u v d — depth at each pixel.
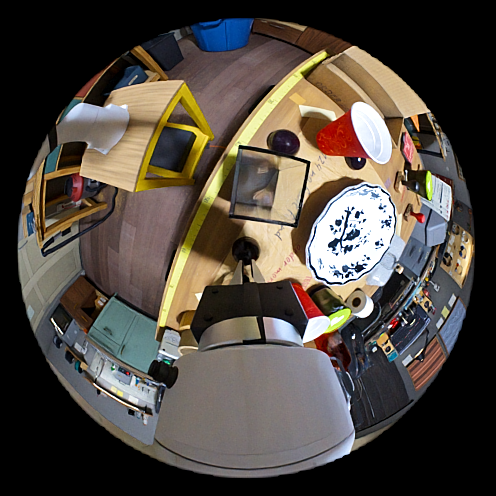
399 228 0.252
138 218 1.013
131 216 0.996
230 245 0.245
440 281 0.509
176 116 0.687
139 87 0.142
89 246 1.053
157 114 0.224
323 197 0.216
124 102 0.158
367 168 0.189
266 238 0.243
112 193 0.872
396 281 1.370
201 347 0.061
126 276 1.262
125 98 0.149
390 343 0.975
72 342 0.468
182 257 0.248
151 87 0.160
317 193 0.213
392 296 1.341
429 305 0.537
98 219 0.946
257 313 0.072
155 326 1.394
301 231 0.241
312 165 0.192
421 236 0.677
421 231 0.644
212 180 0.197
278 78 0.557
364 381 0.905
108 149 0.229
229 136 0.817
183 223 1.075
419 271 0.756
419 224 0.636
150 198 0.956
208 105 0.678
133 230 1.052
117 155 0.254
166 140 0.593
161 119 0.247
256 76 0.551
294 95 0.133
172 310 0.310
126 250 1.129
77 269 1.043
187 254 0.247
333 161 0.188
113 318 1.059
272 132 0.169
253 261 0.195
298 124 0.161
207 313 0.085
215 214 0.220
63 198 0.455
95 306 1.220
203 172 0.922
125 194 0.904
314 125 0.160
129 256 1.159
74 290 0.866
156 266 1.227
